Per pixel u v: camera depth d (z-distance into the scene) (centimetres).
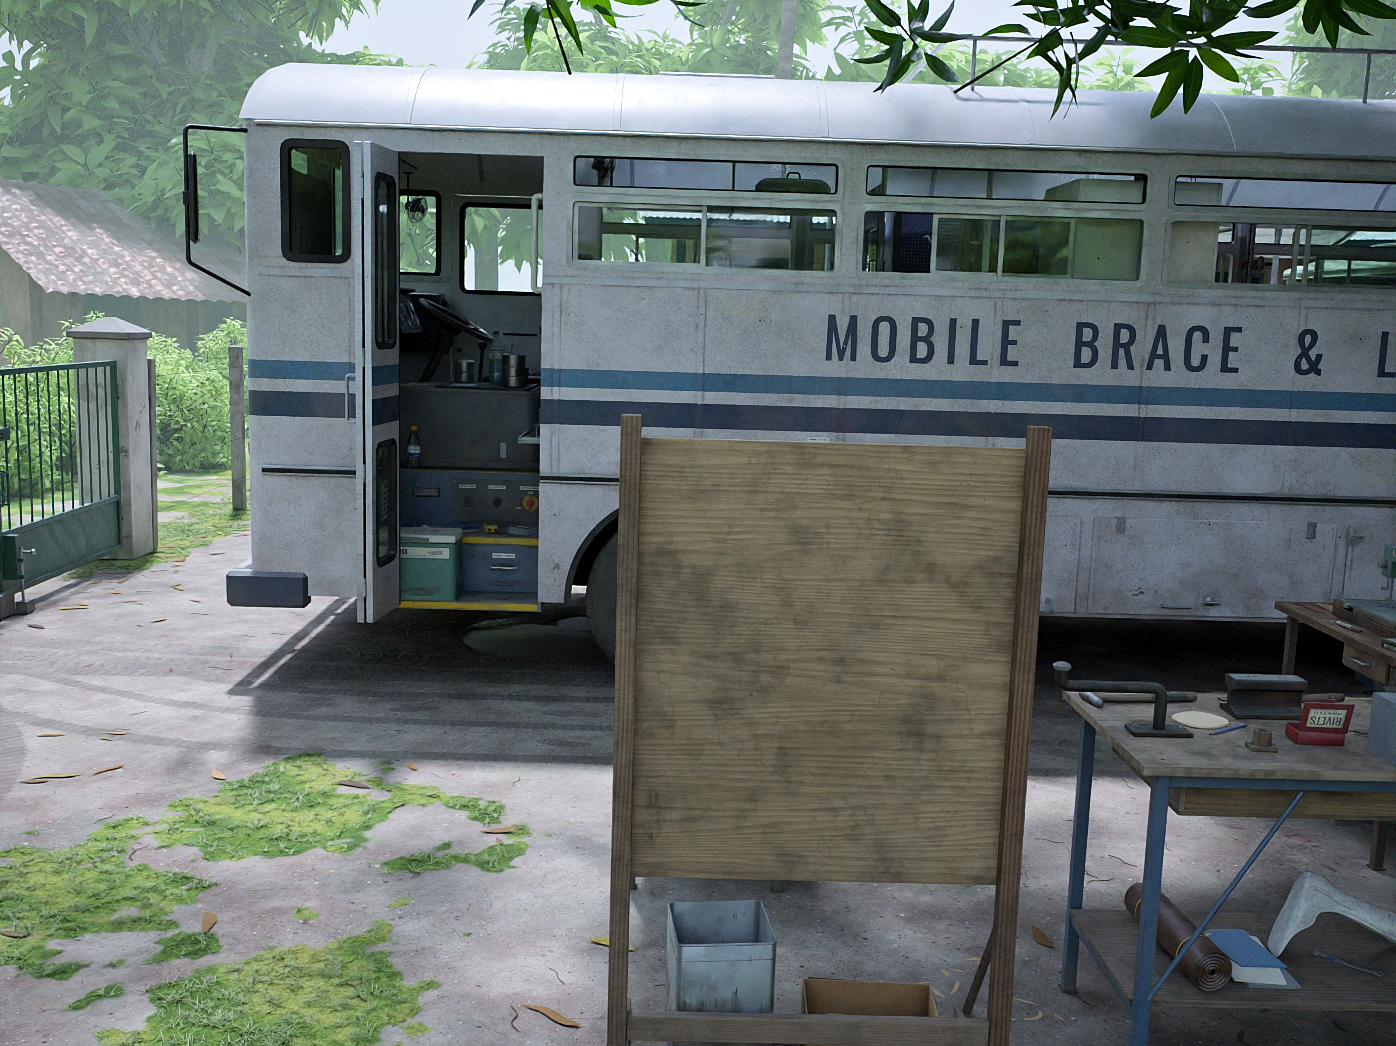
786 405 619.2
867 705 300.8
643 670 298.9
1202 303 614.0
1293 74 3206.6
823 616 297.6
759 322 613.3
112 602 793.9
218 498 1233.0
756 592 296.6
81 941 374.1
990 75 2649.3
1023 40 630.2
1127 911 357.1
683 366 615.9
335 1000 346.4
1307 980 322.0
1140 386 619.9
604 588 634.1
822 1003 338.8
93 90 2408.2
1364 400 622.2
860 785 303.6
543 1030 335.1
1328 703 309.1
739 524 294.2
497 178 833.8
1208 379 619.8
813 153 602.3
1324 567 631.6
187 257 583.3
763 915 330.2
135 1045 320.7
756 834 305.0
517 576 658.4
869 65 2550.6
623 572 290.9
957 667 299.7
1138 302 614.1
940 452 292.4
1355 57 3035.0
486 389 705.2
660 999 352.1
